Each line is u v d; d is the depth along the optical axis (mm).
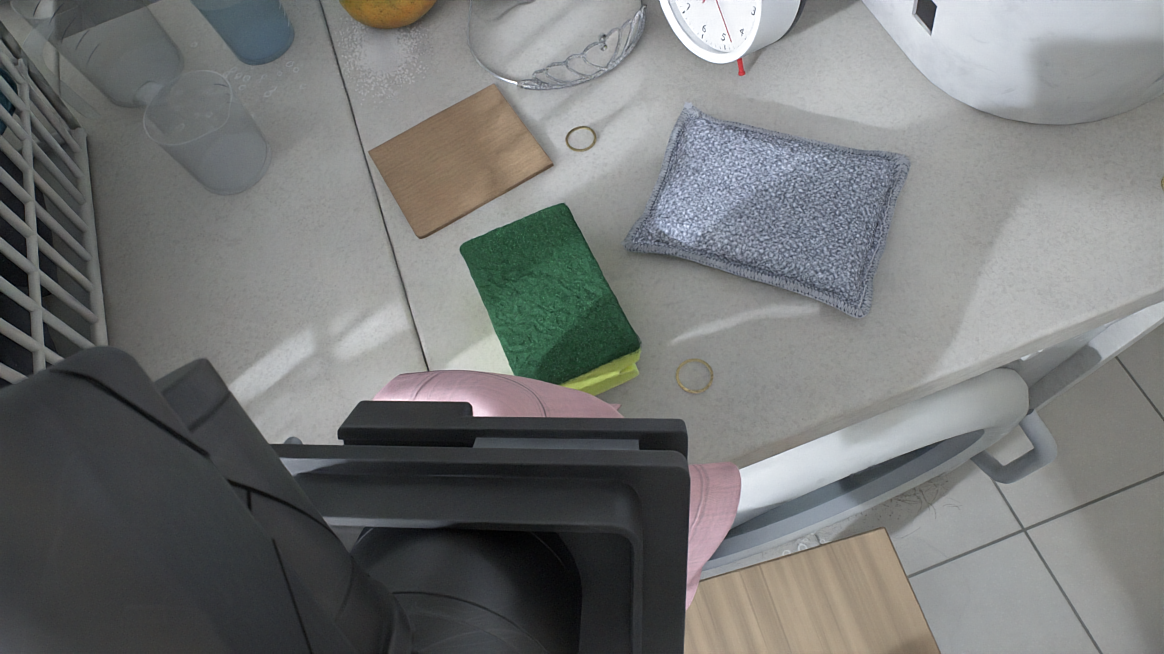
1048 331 397
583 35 535
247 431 95
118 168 549
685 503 169
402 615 105
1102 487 1174
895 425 597
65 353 480
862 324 414
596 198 474
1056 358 758
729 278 437
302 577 89
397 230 487
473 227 479
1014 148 446
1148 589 1105
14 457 52
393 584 140
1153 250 406
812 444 600
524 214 477
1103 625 1095
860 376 402
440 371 293
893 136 462
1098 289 402
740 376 412
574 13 546
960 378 417
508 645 132
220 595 65
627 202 470
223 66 578
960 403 613
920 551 1176
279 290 481
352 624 93
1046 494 1183
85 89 592
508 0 560
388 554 151
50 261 499
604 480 168
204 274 495
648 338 429
